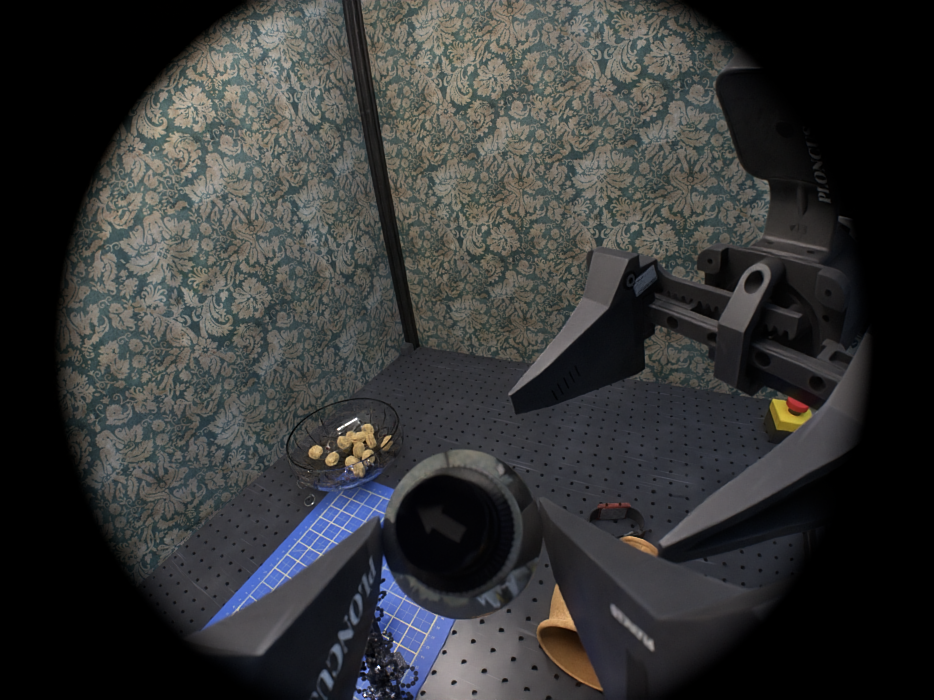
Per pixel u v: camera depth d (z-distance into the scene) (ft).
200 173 1.618
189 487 1.760
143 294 1.476
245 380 2.021
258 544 1.726
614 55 1.764
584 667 1.097
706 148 1.787
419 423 2.477
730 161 1.760
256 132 1.841
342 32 2.204
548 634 1.123
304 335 2.372
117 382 1.410
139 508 1.515
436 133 2.432
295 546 1.700
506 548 0.241
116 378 1.405
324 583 0.216
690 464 1.892
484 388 2.762
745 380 0.411
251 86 1.749
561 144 2.123
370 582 0.276
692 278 2.145
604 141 2.009
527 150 2.229
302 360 2.383
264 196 1.963
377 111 2.531
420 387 2.869
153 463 1.582
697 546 0.256
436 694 1.112
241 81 1.690
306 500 1.971
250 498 2.007
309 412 2.491
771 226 0.405
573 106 1.989
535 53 1.929
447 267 2.924
